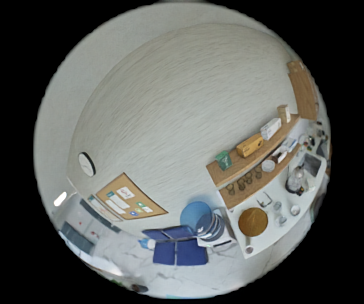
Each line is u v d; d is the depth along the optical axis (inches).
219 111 17.52
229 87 15.32
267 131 13.43
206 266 20.86
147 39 9.14
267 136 14.02
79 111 13.98
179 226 36.73
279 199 16.15
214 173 17.88
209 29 7.97
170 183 24.36
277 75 11.25
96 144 19.44
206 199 27.65
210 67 13.64
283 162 15.34
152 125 18.44
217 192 26.10
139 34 6.49
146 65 13.07
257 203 22.08
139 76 14.04
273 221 12.24
